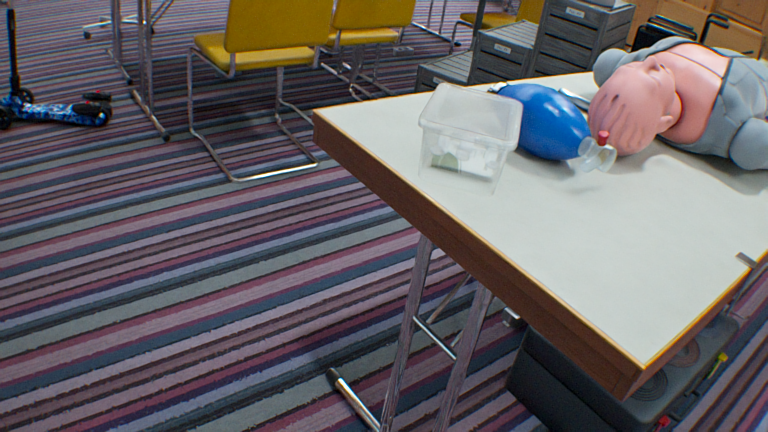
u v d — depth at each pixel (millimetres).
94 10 4051
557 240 820
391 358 1570
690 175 1105
